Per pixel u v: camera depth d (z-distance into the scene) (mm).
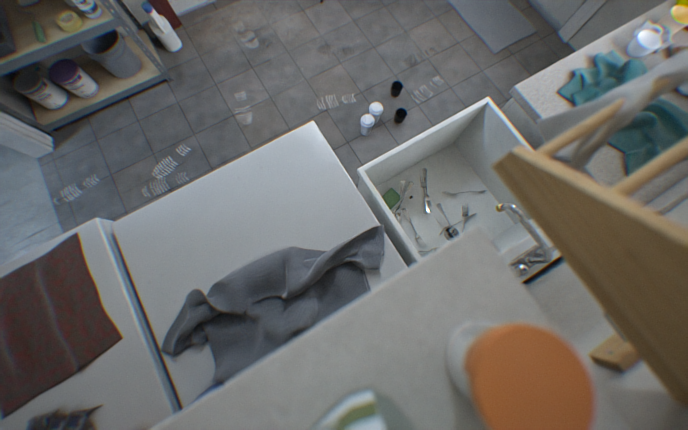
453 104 2049
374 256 762
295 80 2087
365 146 1953
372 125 1841
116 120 1983
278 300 737
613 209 282
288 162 859
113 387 697
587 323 559
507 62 2152
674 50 1059
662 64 451
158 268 773
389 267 781
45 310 739
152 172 1885
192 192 830
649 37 1033
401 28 2225
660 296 284
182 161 1908
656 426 322
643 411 345
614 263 311
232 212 816
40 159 1900
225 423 304
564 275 817
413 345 326
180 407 719
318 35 2197
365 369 319
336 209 822
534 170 343
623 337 441
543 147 383
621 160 951
